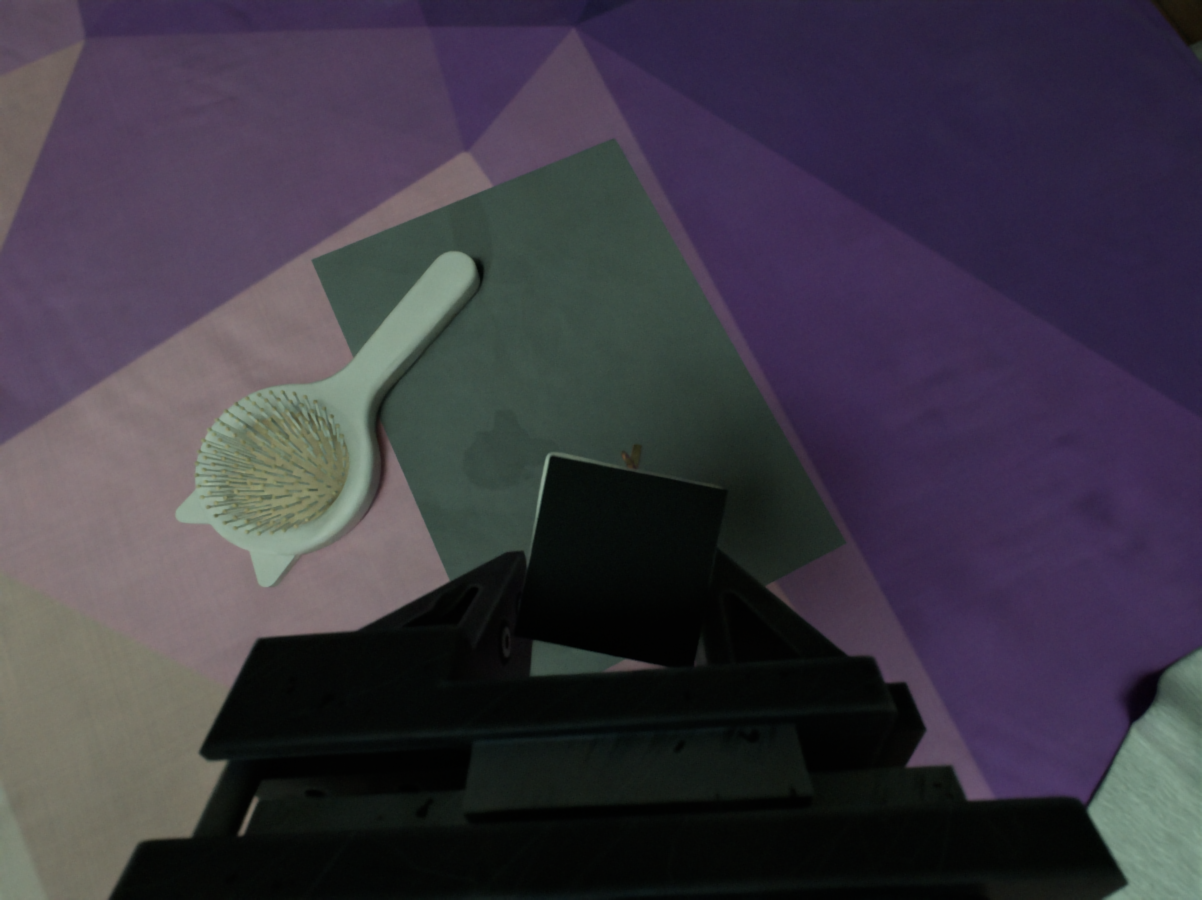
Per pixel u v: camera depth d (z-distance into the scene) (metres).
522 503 0.325
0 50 0.378
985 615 0.320
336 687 0.077
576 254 0.359
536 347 0.345
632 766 0.068
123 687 0.299
